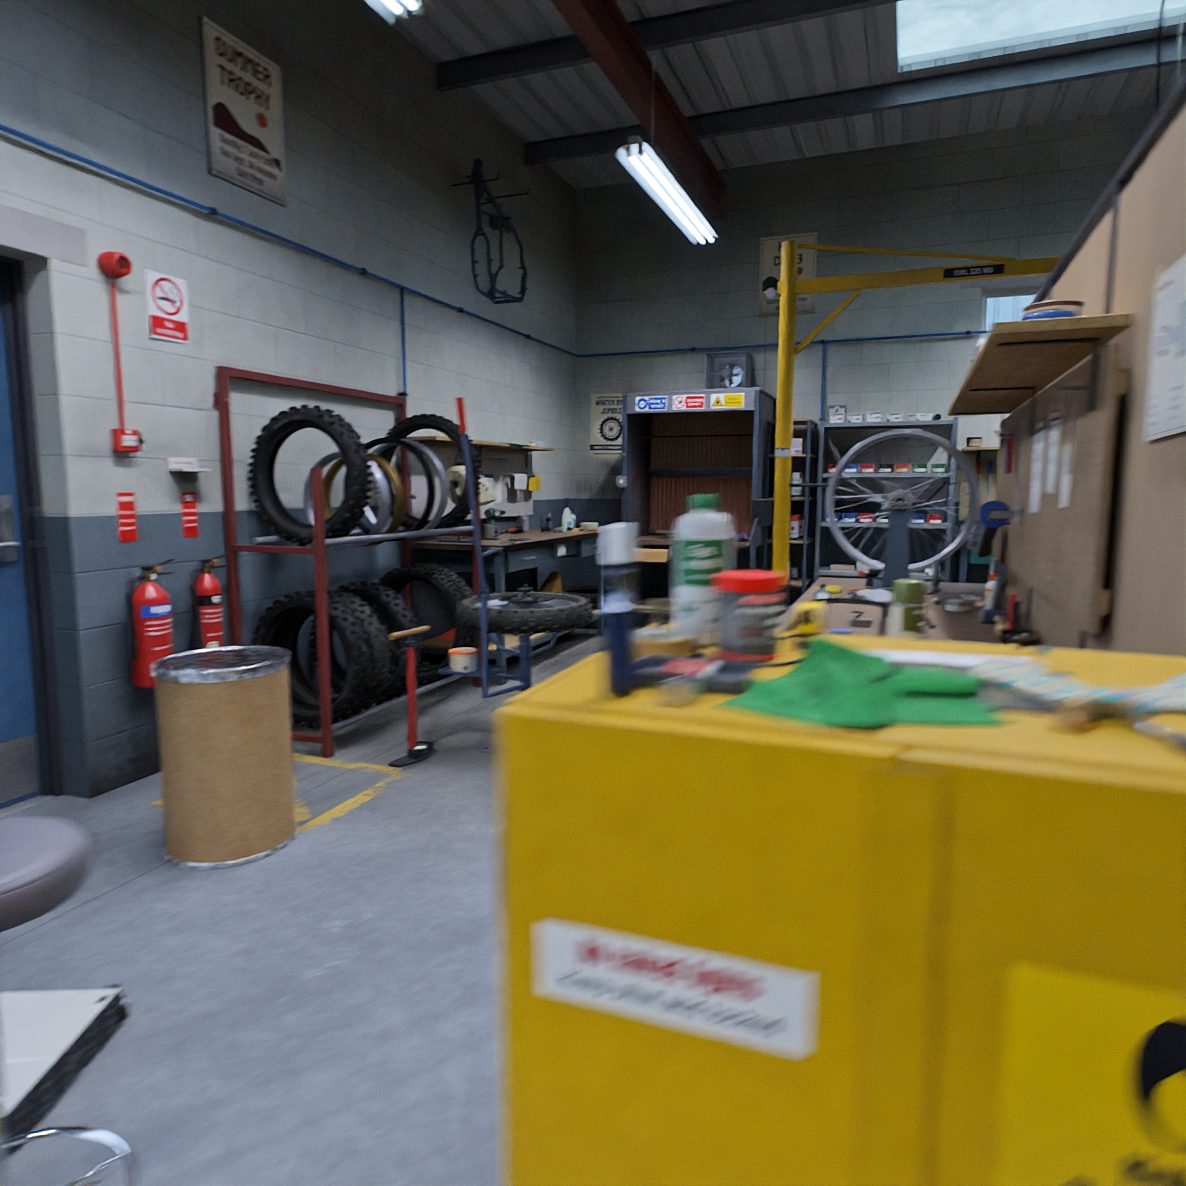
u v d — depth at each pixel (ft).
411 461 16.848
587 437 25.195
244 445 12.768
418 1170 4.880
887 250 15.157
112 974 6.819
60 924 7.591
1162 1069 1.862
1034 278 20.478
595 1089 2.406
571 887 2.361
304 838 9.413
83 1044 5.704
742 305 23.096
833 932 2.100
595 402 24.965
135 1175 4.388
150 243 11.075
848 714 2.160
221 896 8.094
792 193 22.300
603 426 24.956
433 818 9.978
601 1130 2.413
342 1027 6.150
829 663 2.364
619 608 2.418
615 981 2.340
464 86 17.205
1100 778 1.845
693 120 19.680
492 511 18.764
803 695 2.453
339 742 12.908
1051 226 20.240
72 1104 5.406
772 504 16.416
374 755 12.291
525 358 21.824
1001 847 1.933
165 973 6.830
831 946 2.105
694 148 20.215
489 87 18.254
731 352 22.334
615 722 2.259
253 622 13.107
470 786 11.036
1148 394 4.344
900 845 2.003
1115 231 5.350
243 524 12.819
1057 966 1.918
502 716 2.381
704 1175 2.308
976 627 7.505
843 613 8.301
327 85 14.194
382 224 15.791
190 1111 5.339
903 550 10.077
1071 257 7.089
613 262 24.298
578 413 25.215
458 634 15.006
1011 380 7.139
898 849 2.005
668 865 2.244
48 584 10.430
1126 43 16.461
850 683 2.243
